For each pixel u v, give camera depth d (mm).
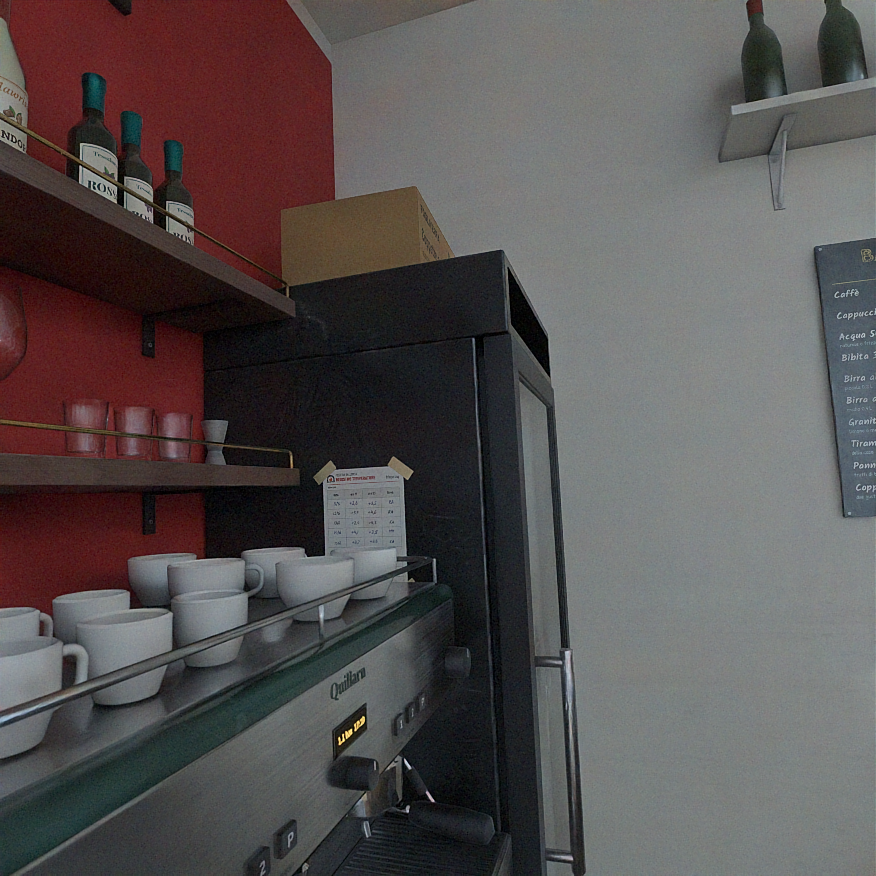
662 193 1477
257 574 793
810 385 1344
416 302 1013
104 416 921
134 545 959
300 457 1061
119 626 386
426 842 830
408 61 1727
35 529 798
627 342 1478
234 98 1311
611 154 1523
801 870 1279
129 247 740
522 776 902
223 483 838
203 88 1208
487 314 972
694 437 1414
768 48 1290
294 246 1241
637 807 1393
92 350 908
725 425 1395
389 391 1016
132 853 306
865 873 1241
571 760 914
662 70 1497
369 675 594
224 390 1123
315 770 484
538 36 1607
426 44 1712
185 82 1156
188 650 390
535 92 1599
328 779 502
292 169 1537
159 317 1003
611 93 1534
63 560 835
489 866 769
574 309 1525
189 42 1174
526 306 1173
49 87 862
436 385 991
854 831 1254
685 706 1378
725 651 1360
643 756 1398
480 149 1637
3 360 772
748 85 1319
